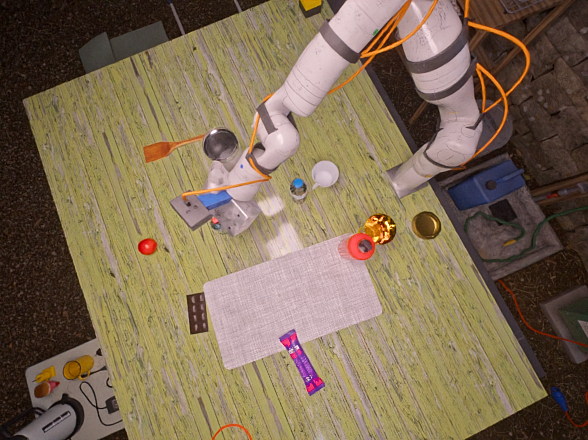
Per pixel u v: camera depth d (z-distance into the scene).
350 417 0.774
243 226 0.601
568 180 1.438
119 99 0.948
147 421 0.778
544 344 1.612
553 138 1.563
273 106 0.444
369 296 0.827
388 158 0.900
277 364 0.799
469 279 0.833
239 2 2.033
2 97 1.927
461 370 0.790
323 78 0.381
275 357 0.803
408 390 0.783
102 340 0.816
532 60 1.497
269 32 0.985
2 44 2.003
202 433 0.772
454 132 0.558
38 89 1.937
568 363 1.593
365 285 0.832
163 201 0.885
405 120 1.859
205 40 0.983
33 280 1.711
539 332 1.556
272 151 0.453
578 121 1.397
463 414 0.771
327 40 0.344
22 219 1.776
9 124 1.892
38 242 1.752
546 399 1.563
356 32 0.334
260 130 0.459
